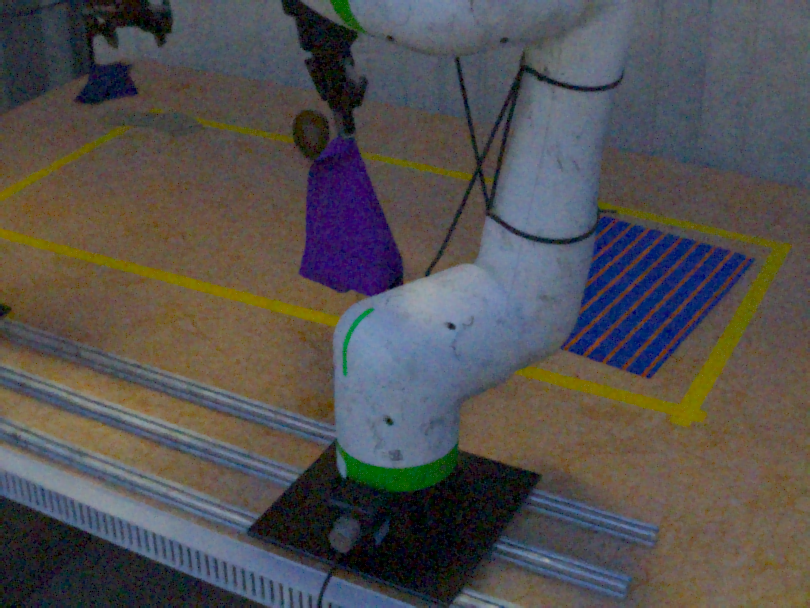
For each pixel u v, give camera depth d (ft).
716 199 7.292
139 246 6.711
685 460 5.072
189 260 6.571
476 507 4.670
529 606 4.329
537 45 4.005
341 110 5.175
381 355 4.164
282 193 7.307
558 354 5.783
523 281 4.423
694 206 7.202
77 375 5.593
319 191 5.422
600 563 4.526
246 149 7.888
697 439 5.200
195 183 7.432
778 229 6.954
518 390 5.521
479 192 7.334
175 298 6.216
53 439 5.044
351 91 5.042
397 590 4.392
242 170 7.599
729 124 8.064
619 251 6.664
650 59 8.150
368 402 4.248
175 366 5.669
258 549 4.591
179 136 8.084
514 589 4.406
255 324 6.001
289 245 6.726
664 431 5.251
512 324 4.409
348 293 6.271
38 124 8.301
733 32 7.789
